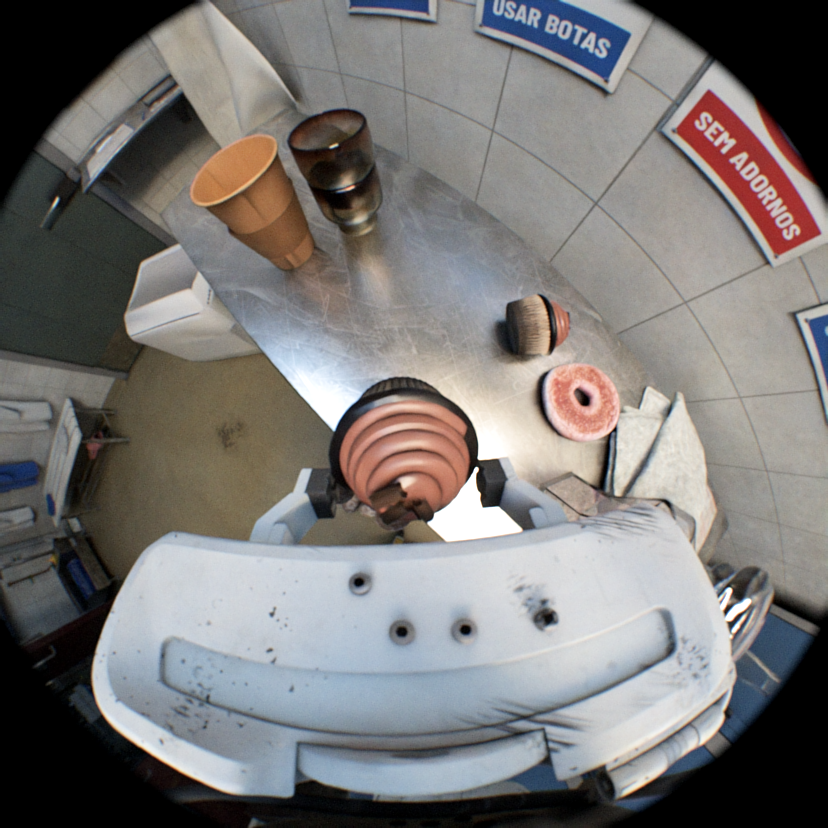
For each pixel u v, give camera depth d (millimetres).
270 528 90
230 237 309
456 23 105
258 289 304
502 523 286
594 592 58
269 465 1269
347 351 298
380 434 100
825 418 86
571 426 264
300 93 321
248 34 167
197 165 791
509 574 67
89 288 733
